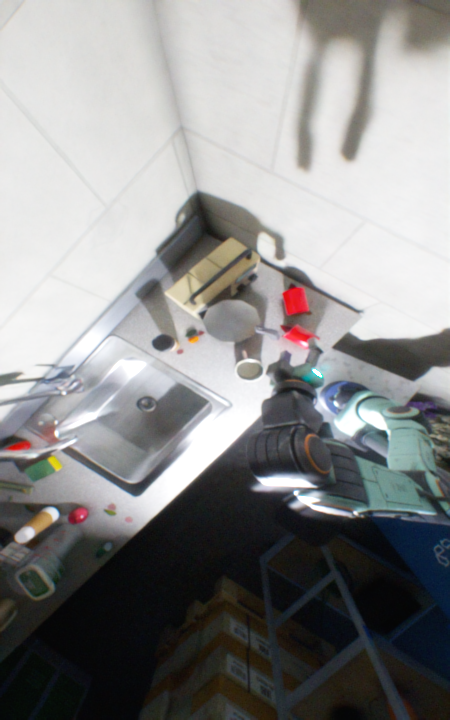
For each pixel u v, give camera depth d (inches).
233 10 8.50
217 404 26.19
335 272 20.88
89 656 66.34
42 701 58.34
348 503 5.56
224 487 62.46
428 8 6.41
